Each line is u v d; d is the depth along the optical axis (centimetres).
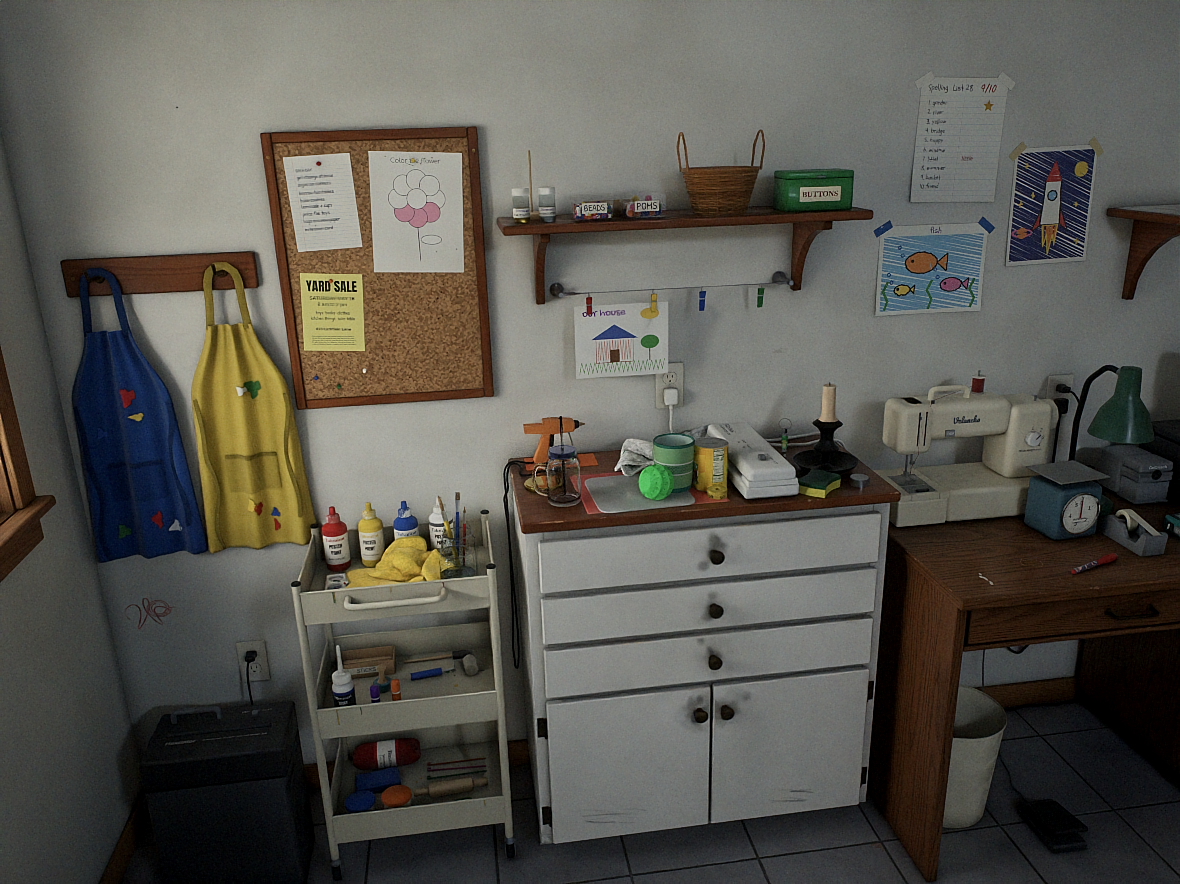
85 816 206.7
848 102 214.6
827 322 230.8
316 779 249.3
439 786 227.3
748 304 226.4
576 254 216.5
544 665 202.1
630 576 197.8
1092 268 236.7
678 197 215.8
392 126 202.0
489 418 225.9
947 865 218.4
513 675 249.4
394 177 204.2
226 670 236.8
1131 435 207.2
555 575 195.2
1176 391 251.6
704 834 230.2
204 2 189.5
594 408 229.0
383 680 221.9
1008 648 268.1
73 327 205.5
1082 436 251.8
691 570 199.5
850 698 216.3
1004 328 238.3
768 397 234.8
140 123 194.7
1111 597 195.7
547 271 216.8
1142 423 207.2
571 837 217.2
